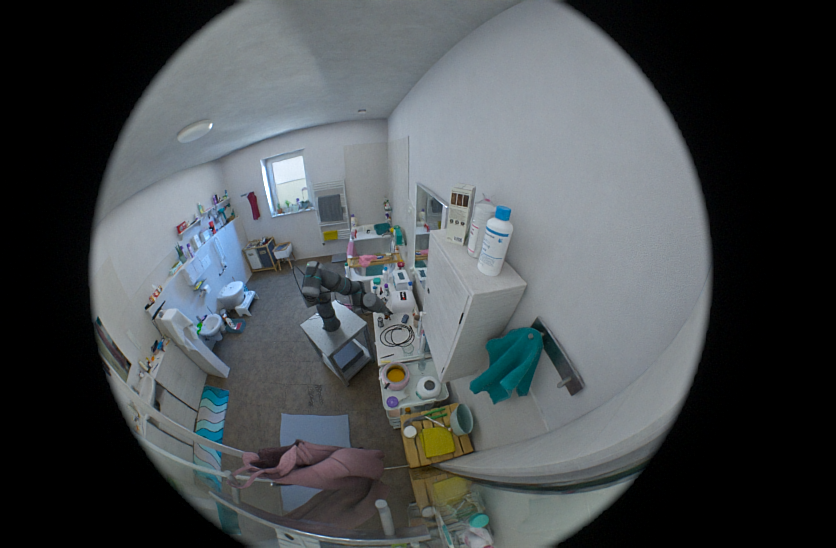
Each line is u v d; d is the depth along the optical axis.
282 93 0.737
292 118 1.496
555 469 0.083
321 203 3.072
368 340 1.703
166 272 1.156
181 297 1.336
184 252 1.500
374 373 1.859
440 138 0.814
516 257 0.462
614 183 0.148
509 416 0.449
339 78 0.751
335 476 0.254
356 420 1.429
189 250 1.507
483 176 0.551
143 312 0.653
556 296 0.328
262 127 1.425
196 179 1.606
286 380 1.684
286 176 2.919
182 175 1.256
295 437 1.182
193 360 1.240
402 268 2.246
